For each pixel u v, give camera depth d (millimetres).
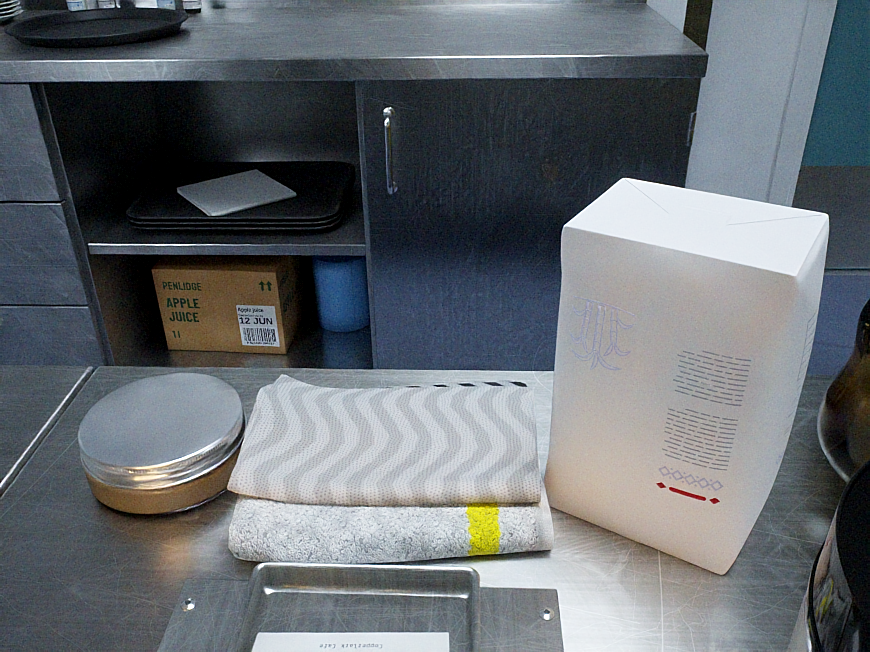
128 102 1838
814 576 163
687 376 326
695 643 336
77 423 477
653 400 339
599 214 343
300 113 1990
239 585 362
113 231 1696
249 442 416
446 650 322
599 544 385
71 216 1602
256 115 1998
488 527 375
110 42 1487
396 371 520
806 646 333
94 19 1733
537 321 1642
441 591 352
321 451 419
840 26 2239
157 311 2020
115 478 396
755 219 335
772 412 327
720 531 356
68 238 1600
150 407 434
